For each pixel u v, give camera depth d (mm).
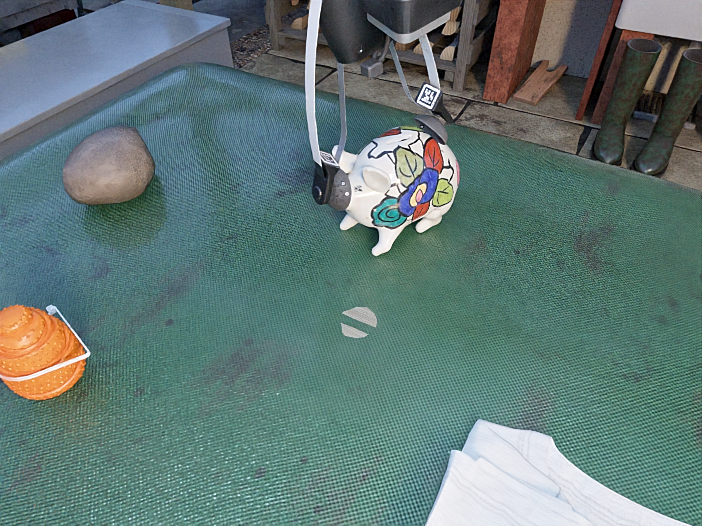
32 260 536
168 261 534
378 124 718
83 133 697
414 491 362
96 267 529
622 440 388
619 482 366
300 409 409
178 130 726
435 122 478
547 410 407
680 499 357
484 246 547
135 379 431
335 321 475
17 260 536
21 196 610
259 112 758
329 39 370
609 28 1923
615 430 394
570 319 472
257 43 2855
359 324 472
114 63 1454
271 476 371
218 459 380
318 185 453
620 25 1884
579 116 2180
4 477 371
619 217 574
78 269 526
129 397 419
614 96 1905
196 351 451
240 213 591
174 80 821
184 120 746
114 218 586
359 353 449
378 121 722
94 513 353
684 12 1767
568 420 400
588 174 618
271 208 597
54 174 641
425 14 301
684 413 404
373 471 373
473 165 649
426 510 353
